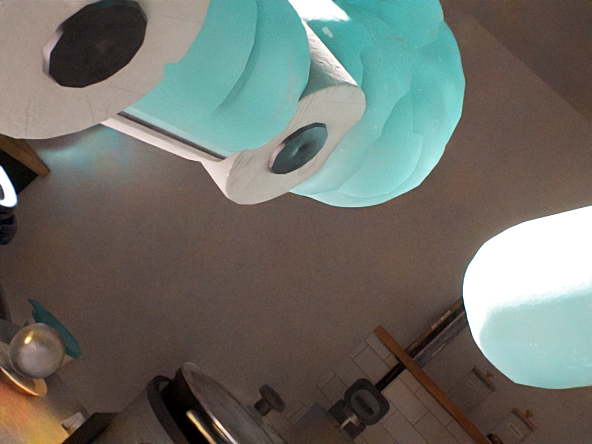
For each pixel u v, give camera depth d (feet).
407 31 0.409
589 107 11.014
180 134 0.320
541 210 11.233
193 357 11.526
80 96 0.263
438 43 0.422
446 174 11.523
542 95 11.548
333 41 0.380
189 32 0.270
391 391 11.012
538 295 0.446
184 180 12.068
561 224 0.458
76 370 11.733
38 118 0.260
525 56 11.459
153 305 11.760
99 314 11.849
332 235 11.585
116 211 12.126
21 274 12.147
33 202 12.348
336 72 0.360
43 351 4.984
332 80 0.355
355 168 0.400
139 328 11.722
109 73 0.260
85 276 11.995
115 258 11.983
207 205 11.940
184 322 11.645
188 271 11.784
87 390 11.652
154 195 12.089
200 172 12.056
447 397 10.215
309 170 0.398
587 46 9.812
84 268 12.022
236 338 11.492
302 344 11.342
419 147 0.409
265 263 11.645
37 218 12.287
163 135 0.318
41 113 0.259
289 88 0.337
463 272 11.220
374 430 10.943
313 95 0.349
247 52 0.305
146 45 0.263
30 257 12.179
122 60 0.259
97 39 0.248
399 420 10.922
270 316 11.484
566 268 0.438
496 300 0.463
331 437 9.571
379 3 0.407
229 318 11.562
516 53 11.629
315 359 11.276
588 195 11.181
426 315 11.177
